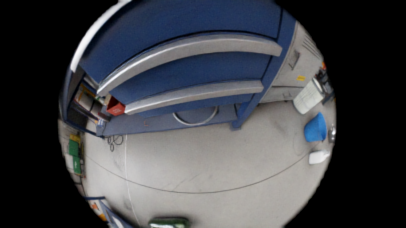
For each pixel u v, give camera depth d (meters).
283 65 0.261
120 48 0.091
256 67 0.168
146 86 0.205
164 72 0.176
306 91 0.386
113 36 0.061
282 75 0.322
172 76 0.191
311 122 0.374
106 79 0.139
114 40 0.069
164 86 0.217
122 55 0.107
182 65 0.167
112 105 0.684
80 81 0.405
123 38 0.076
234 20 0.076
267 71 0.174
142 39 0.095
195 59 0.156
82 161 0.767
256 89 0.207
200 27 0.094
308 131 0.404
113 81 0.129
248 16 0.062
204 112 0.578
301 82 0.323
